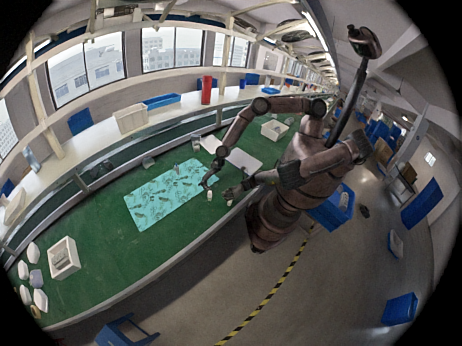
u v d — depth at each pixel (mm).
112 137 568
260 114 617
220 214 731
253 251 1177
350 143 351
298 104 587
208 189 763
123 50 1950
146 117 640
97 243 477
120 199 696
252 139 1281
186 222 675
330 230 993
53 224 407
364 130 6037
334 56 1036
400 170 1659
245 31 922
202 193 812
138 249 529
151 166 913
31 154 234
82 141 530
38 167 304
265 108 602
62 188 616
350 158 352
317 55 1339
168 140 1143
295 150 614
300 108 593
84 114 1825
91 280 326
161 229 626
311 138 611
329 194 597
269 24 3616
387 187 2063
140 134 629
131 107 624
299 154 588
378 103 5810
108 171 825
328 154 383
